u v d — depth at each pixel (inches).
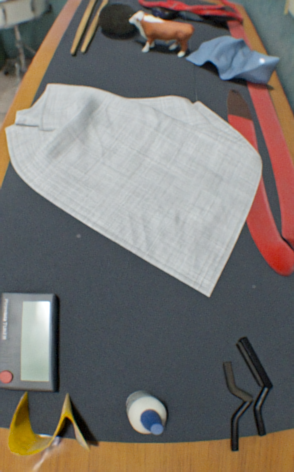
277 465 10.09
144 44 21.29
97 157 15.66
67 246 13.42
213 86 19.80
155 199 14.97
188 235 14.33
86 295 12.59
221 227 14.67
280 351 12.40
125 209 14.52
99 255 13.43
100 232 13.85
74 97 16.98
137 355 11.76
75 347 11.59
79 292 12.60
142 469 9.77
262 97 20.11
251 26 26.49
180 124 16.86
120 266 13.33
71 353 11.46
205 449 10.36
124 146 16.14
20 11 39.27
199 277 13.49
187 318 12.67
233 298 13.29
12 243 13.13
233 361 12.03
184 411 10.92
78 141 15.63
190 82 19.63
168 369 11.64
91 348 11.66
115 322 12.25
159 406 8.92
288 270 13.73
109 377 11.23
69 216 14.06
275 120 19.12
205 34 23.47
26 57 65.49
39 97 17.33
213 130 16.75
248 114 18.74
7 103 58.28
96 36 21.19
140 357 11.74
